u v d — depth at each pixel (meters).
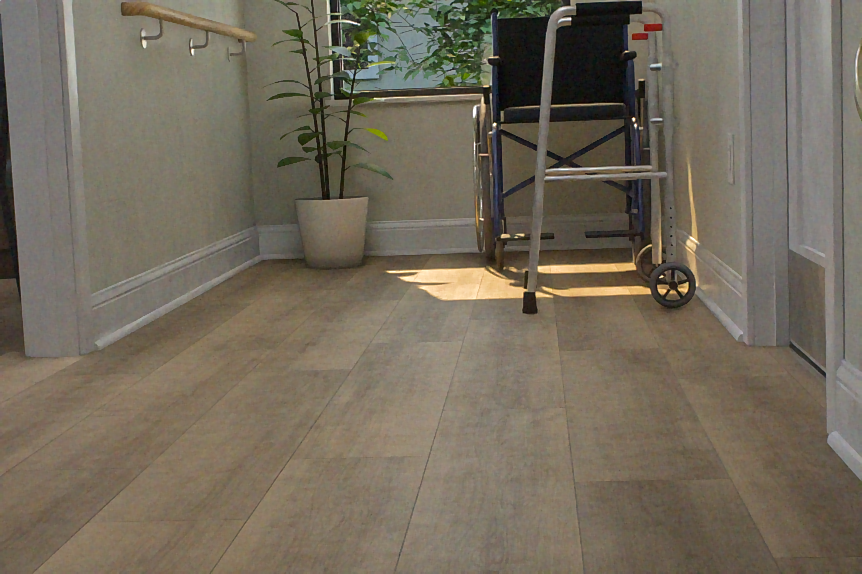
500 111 5.503
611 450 2.413
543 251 5.851
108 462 2.474
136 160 4.234
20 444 2.644
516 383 3.041
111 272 3.950
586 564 1.816
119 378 3.295
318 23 5.883
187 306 4.548
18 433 2.741
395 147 5.917
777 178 3.323
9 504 2.222
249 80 5.928
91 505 2.196
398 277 5.123
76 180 3.617
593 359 3.293
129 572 1.859
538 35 5.451
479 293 4.577
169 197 4.603
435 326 3.904
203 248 5.022
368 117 5.911
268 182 5.969
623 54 5.205
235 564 1.874
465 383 3.064
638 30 5.798
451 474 2.296
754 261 3.359
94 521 2.106
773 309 3.368
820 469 2.235
